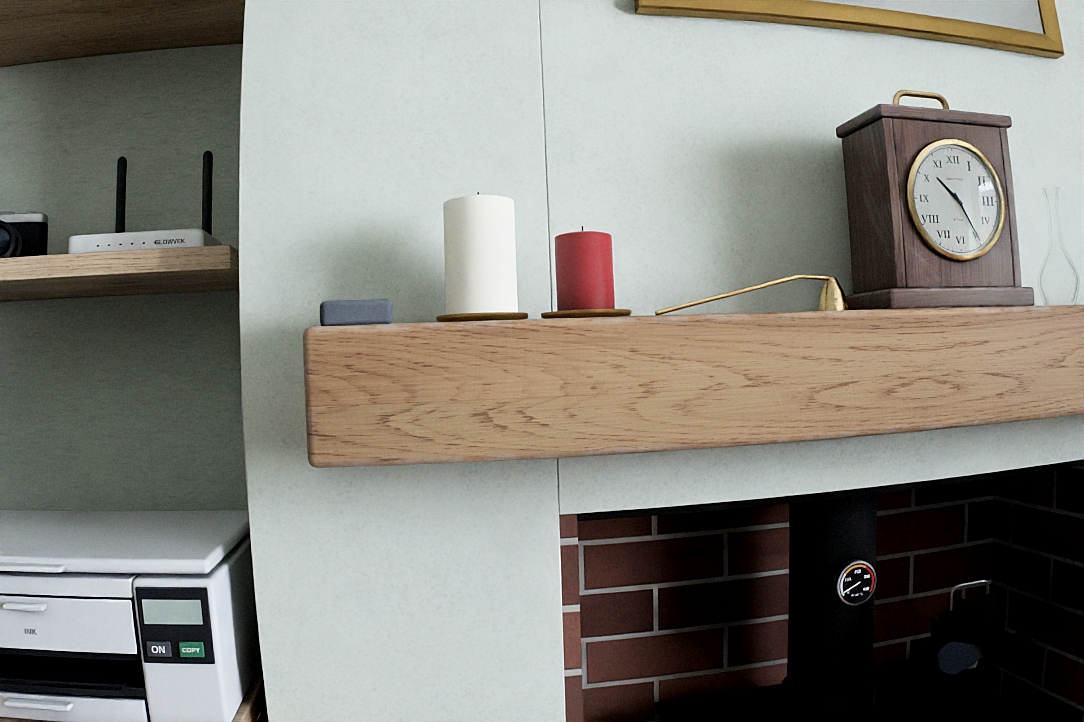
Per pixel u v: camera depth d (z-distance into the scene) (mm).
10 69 1171
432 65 896
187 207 1205
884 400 771
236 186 1216
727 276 931
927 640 1306
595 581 1237
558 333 733
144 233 1012
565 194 910
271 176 872
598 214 914
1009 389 790
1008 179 838
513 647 890
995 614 961
